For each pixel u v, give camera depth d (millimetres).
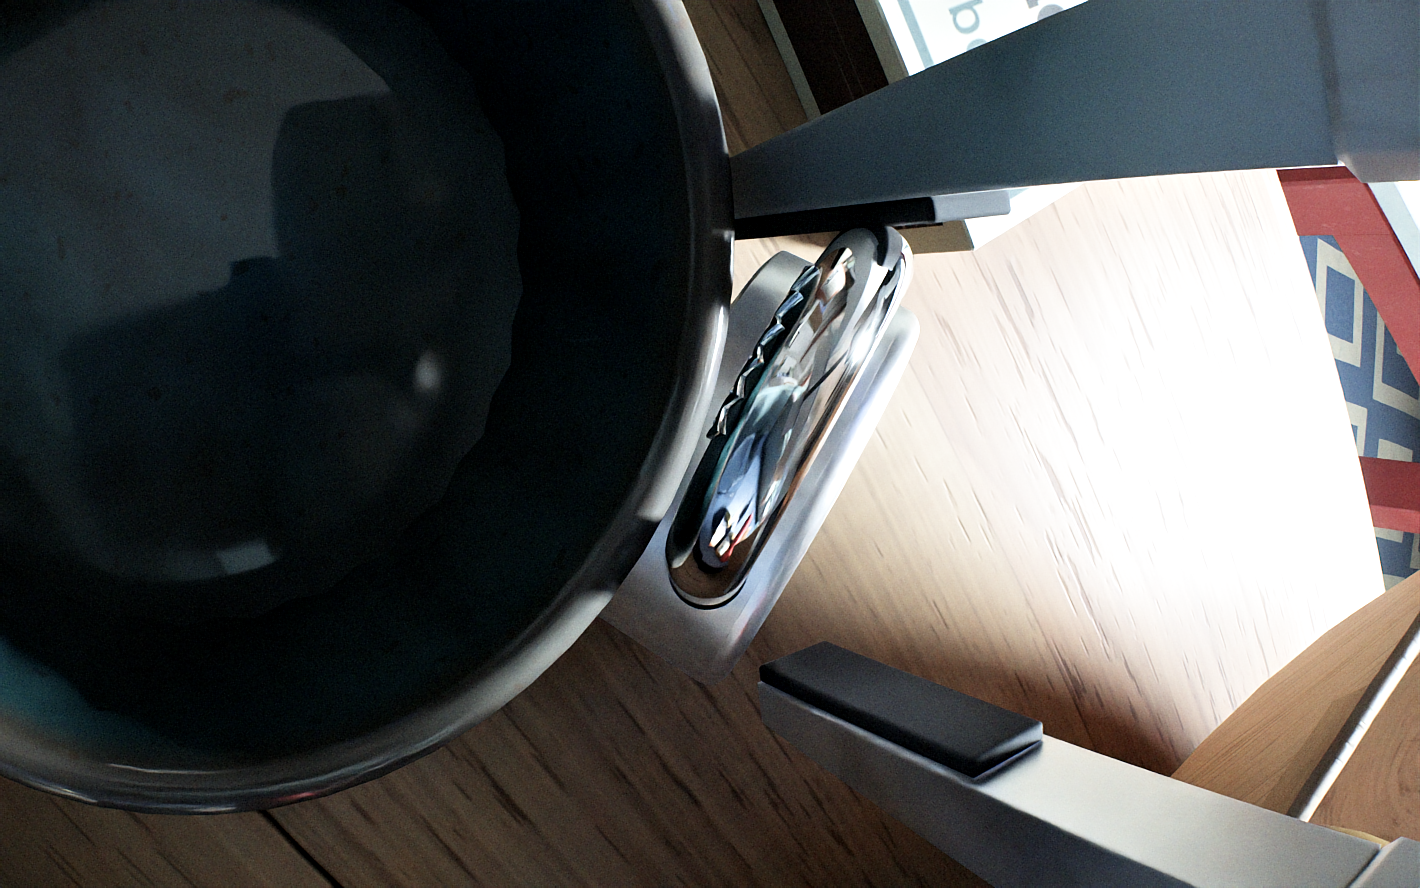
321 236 114
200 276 107
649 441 94
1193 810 74
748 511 75
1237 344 209
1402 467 654
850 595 162
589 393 106
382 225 117
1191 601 207
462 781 134
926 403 167
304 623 107
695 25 143
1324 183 407
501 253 124
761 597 101
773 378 73
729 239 94
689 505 77
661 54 90
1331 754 105
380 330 118
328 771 80
